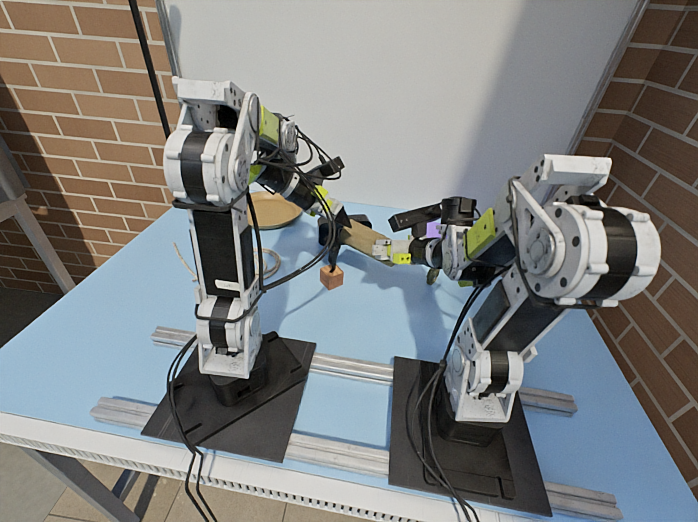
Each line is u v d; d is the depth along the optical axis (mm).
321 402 605
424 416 547
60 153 1371
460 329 764
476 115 987
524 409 614
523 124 982
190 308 769
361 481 508
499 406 485
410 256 665
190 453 529
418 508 487
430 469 476
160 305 771
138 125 1258
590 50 854
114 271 855
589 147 1116
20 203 1342
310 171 737
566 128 970
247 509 1178
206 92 355
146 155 1330
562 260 275
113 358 654
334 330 741
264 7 908
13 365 630
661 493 518
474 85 941
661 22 902
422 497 499
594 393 651
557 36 848
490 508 490
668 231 847
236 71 1017
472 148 1045
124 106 1220
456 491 472
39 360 641
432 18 865
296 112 1063
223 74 1028
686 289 782
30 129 1321
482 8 837
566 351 730
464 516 483
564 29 837
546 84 913
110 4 1030
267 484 501
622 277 262
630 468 545
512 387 439
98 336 693
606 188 1090
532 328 385
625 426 601
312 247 988
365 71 963
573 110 940
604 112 1048
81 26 1077
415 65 934
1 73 1200
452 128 1019
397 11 868
